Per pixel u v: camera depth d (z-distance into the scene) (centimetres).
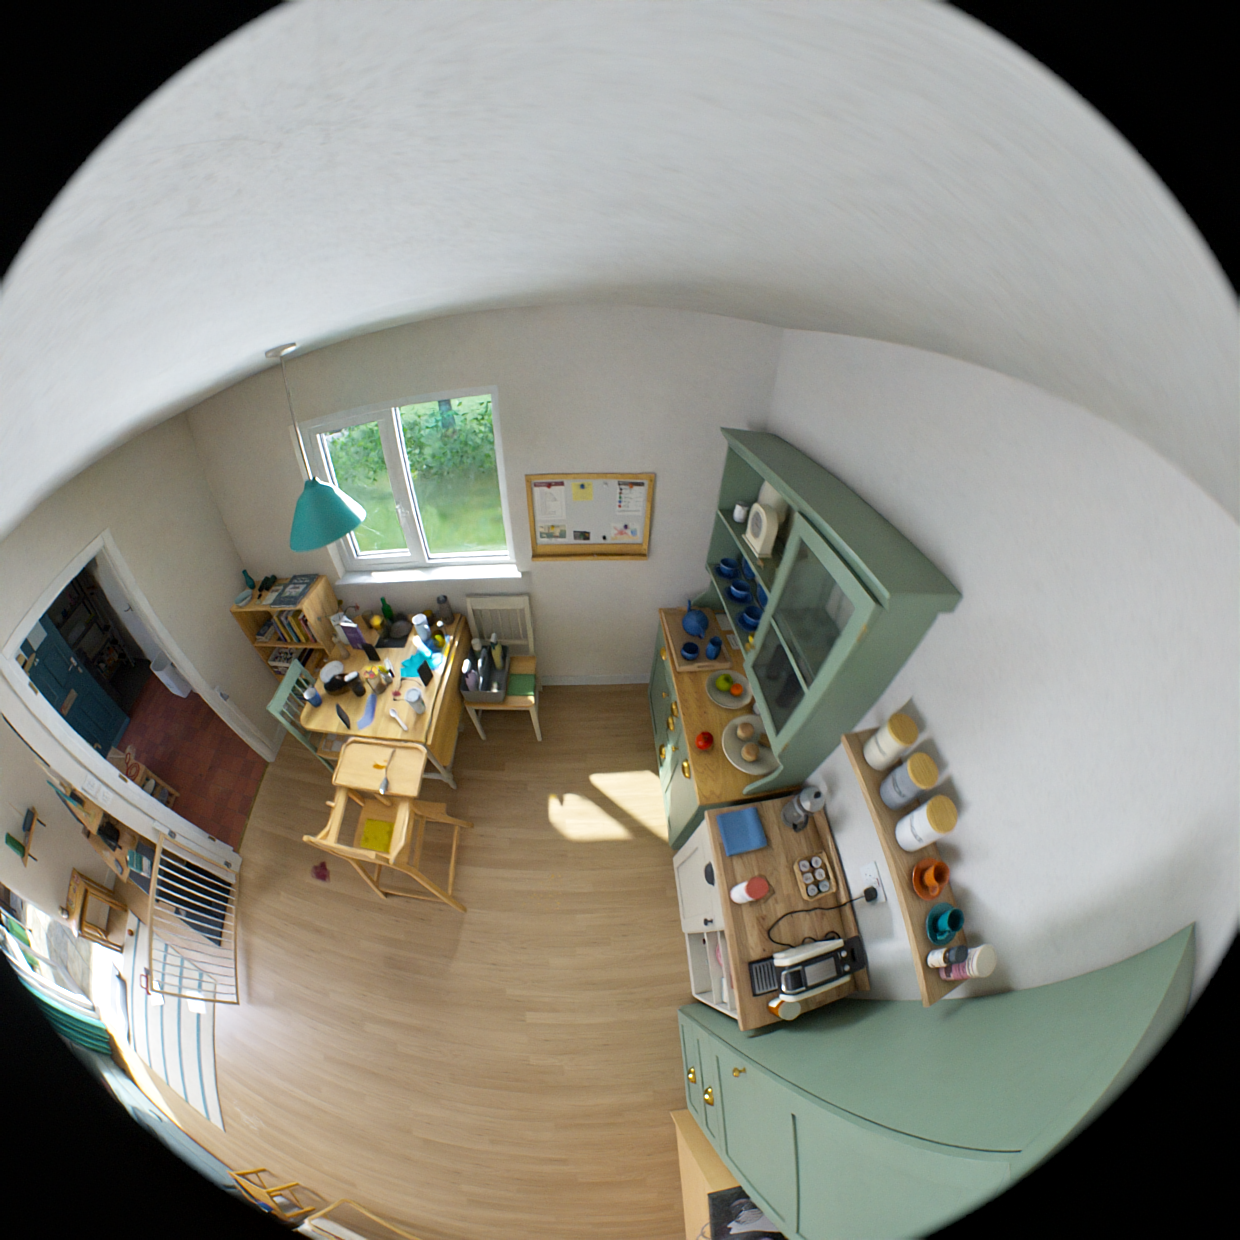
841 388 100.4
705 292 71.5
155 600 103.4
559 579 214.8
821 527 86.2
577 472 173.1
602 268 52.3
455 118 6.2
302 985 89.7
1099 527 26.8
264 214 7.5
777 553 144.5
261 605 170.0
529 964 134.0
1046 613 40.9
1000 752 49.6
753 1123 28.7
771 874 103.9
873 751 80.4
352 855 110.0
